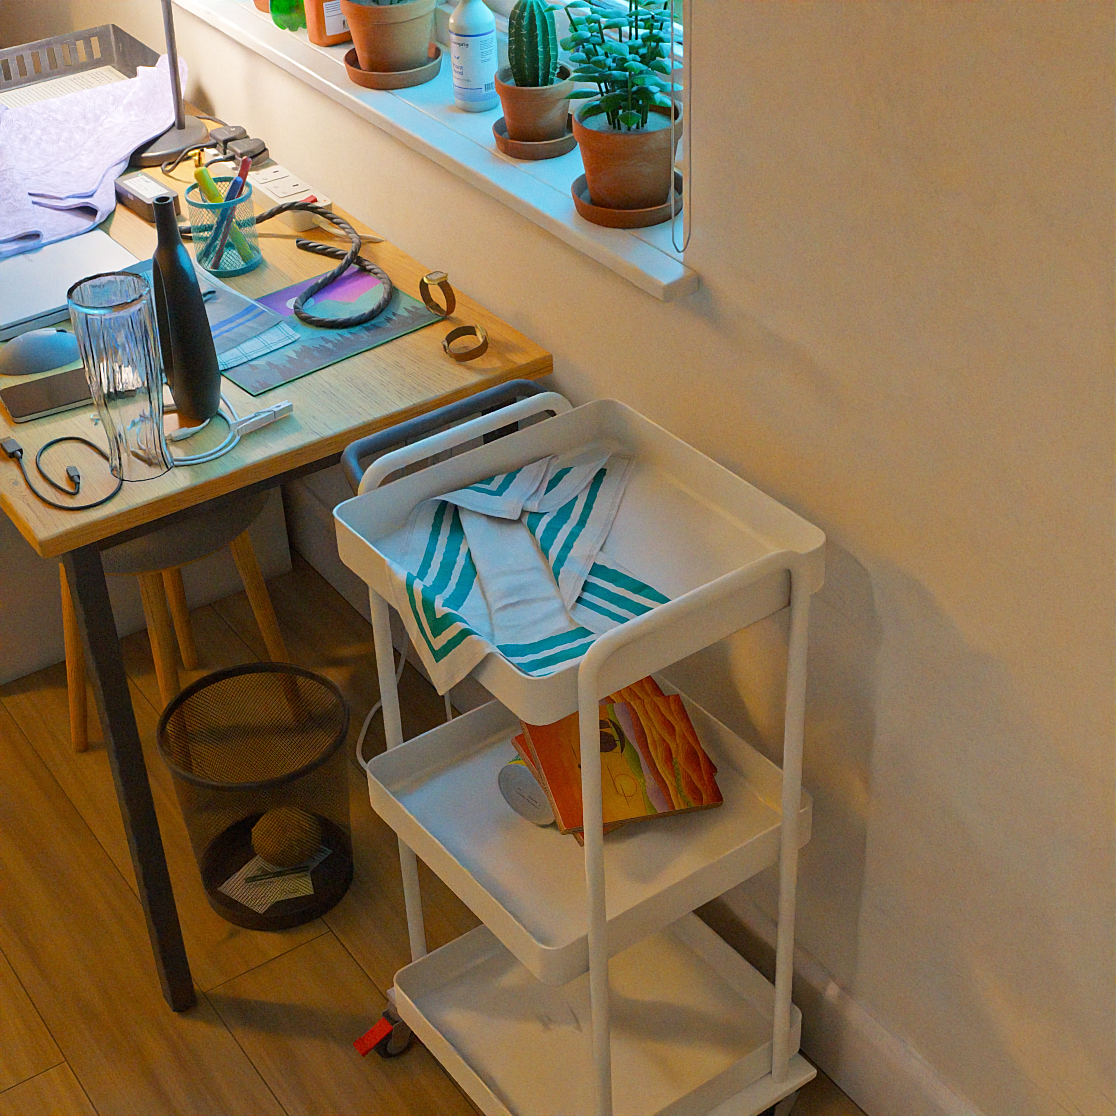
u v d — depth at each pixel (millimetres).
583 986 2218
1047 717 1667
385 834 2573
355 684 2841
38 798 2661
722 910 2290
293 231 2418
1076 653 1604
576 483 1907
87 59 2902
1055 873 1736
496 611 1727
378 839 2565
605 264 1938
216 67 2744
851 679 1908
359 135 2423
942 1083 2021
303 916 2430
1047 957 1793
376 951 2398
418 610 1688
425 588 1693
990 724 1740
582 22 1913
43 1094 2233
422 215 2352
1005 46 1428
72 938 2437
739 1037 2147
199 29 2748
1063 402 1510
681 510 1871
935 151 1533
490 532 1841
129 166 2607
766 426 1877
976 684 1736
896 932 2006
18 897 2502
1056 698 1647
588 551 1803
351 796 2638
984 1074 1958
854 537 1817
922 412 1664
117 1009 2336
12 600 2815
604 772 1944
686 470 1891
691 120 1801
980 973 1899
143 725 2783
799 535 1772
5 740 2767
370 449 1880
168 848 2567
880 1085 2114
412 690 2824
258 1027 2304
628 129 1940
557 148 2114
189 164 2607
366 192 2466
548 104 2089
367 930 2428
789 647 1754
